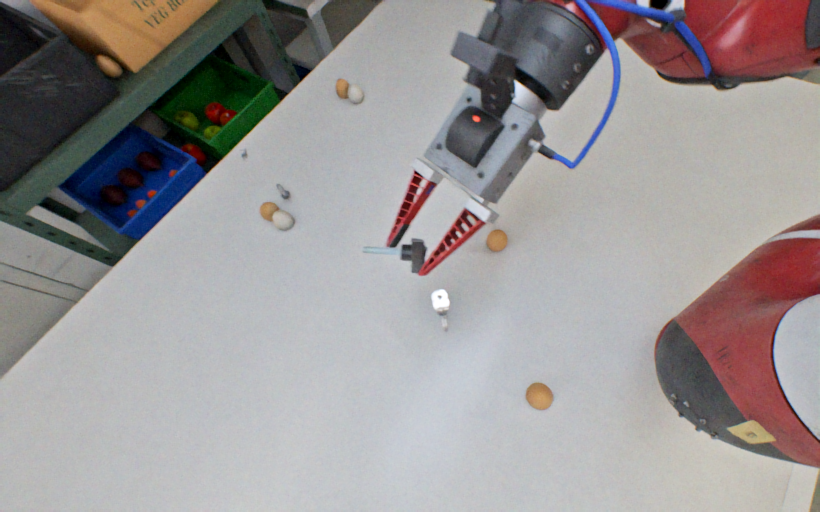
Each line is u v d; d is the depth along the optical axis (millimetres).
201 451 634
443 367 640
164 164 1306
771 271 298
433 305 650
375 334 683
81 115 822
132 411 682
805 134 741
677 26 270
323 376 662
